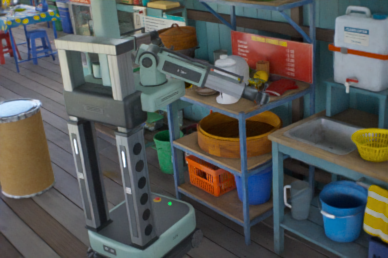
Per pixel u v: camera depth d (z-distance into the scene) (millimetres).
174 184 4019
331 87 2938
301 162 3733
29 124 3845
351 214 2712
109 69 2655
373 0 2916
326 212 2783
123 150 2620
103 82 2712
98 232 3016
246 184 3064
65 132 5158
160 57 2630
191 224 3123
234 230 3401
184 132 4446
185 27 3807
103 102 2594
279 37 3558
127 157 2625
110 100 2561
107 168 4356
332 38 3163
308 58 3165
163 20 4345
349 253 2719
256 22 3616
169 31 3667
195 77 2644
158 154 4145
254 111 2948
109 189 4026
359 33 2677
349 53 2762
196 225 3478
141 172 2709
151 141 4216
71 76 2693
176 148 3677
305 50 3163
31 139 3885
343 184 3227
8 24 7021
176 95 2690
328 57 3290
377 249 2580
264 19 3602
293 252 3128
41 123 3977
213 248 3229
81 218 3672
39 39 9256
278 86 3191
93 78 2885
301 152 2715
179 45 3606
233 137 3417
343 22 2732
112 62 2461
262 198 3328
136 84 2721
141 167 2701
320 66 3362
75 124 2771
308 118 3009
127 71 2509
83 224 3599
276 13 3510
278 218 3018
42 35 7610
